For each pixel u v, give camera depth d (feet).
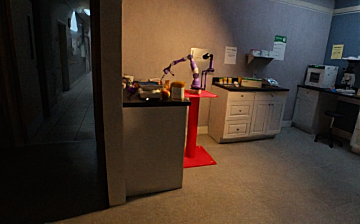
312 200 6.421
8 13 7.551
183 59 7.845
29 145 8.745
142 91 6.002
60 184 6.387
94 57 8.666
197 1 9.560
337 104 12.720
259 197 6.478
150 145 5.931
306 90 12.660
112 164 5.356
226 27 10.424
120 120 5.119
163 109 5.771
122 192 5.681
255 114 10.427
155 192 6.426
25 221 4.853
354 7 11.434
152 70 9.730
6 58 7.601
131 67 9.358
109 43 4.554
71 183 6.491
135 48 9.191
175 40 9.716
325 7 12.335
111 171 5.399
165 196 6.275
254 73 11.776
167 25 9.397
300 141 11.391
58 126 11.180
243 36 10.898
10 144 8.307
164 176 6.383
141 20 8.950
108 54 4.610
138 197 6.134
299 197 6.550
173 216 5.489
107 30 4.466
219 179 7.363
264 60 11.785
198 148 9.674
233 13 10.346
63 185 6.354
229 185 7.039
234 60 11.094
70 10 21.898
